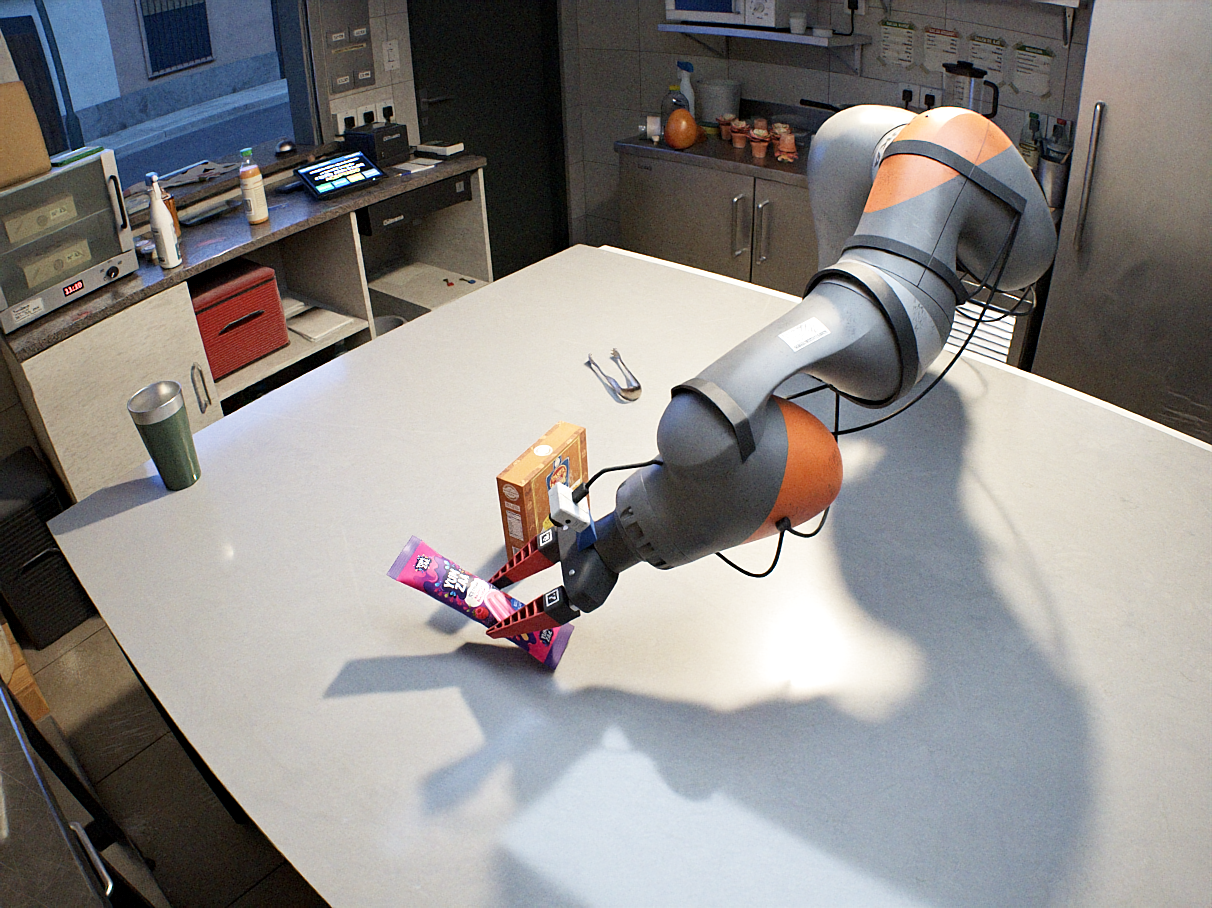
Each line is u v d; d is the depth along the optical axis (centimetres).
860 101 265.2
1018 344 208.0
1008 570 89.1
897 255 68.6
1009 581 87.6
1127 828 58.7
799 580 90.4
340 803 67.7
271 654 83.1
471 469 110.8
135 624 86.4
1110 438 111.3
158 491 109.2
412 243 294.3
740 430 64.3
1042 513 97.4
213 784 142.0
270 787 68.7
